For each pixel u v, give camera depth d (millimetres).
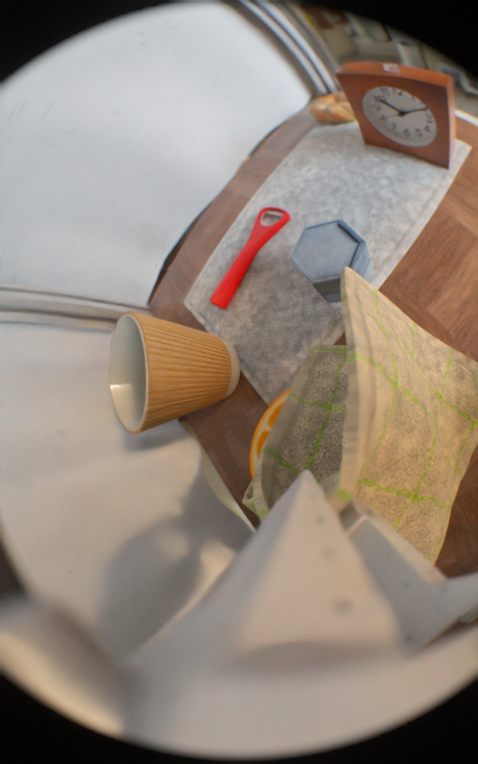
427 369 114
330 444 105
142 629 80
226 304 225
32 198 116
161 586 123
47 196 129
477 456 93
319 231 125
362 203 139
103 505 158
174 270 313
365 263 122
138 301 351
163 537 175
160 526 185
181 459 247
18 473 108
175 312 306
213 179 231
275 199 195
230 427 242
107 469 176
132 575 120
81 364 257
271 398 206
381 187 124
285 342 196
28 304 179
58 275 222
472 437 93
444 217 96
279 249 197
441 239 104
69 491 137
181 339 167
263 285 209
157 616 97
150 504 195
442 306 114
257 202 210
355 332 72
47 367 211
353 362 63
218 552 180
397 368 77
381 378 66
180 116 129
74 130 76
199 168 207
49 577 75
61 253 205
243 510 232
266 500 78
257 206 211
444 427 105
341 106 97
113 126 100
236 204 235
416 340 116
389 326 103
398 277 134
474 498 88
